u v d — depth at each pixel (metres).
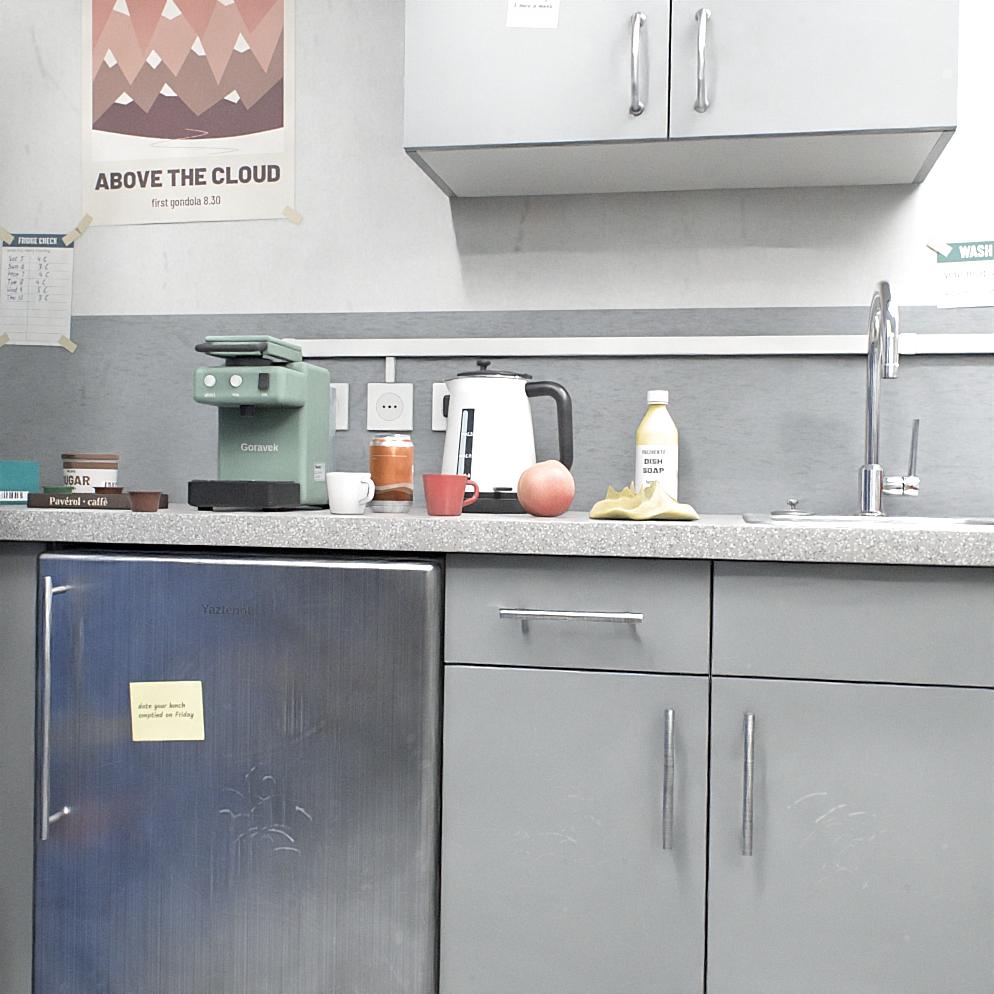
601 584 1.489
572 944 1.500
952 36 1.657
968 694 1.408
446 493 1.622
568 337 2.075
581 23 1.754
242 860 1.540
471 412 1.833
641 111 1.736
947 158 1.955
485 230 2.101
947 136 1.701
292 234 2.168
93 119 2.239
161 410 2.219
